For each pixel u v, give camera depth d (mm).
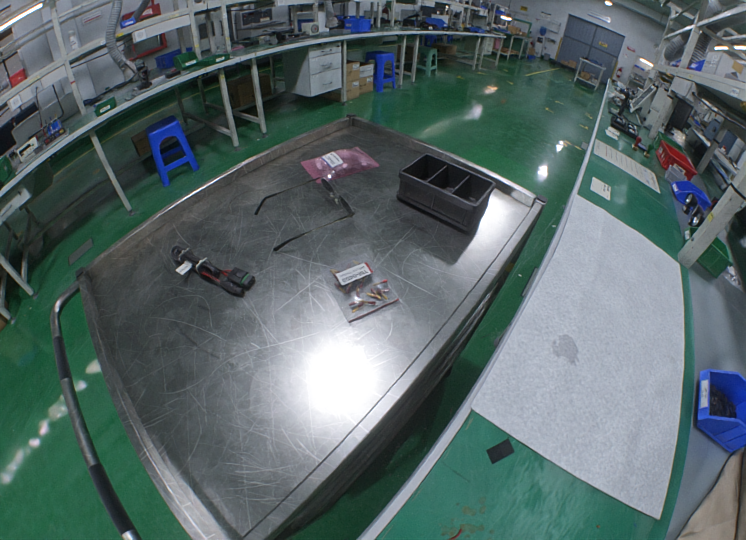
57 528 451
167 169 1845
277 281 428
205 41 3157
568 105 4163
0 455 490
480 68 5040
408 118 2751
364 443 297
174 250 440
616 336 395
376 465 939
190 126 2662
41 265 1332
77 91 1056
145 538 606
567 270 477
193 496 234
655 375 349
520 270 1558
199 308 388
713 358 368
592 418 314
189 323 371
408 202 562
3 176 729
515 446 300
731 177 2436
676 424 294
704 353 376
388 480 907
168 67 1820
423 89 3500
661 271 502
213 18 2978
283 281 429
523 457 291
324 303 411
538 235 1758
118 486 703
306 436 299
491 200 590
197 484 244
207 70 1538
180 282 414
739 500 177
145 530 628
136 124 2938
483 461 290
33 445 637
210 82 3960
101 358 290
